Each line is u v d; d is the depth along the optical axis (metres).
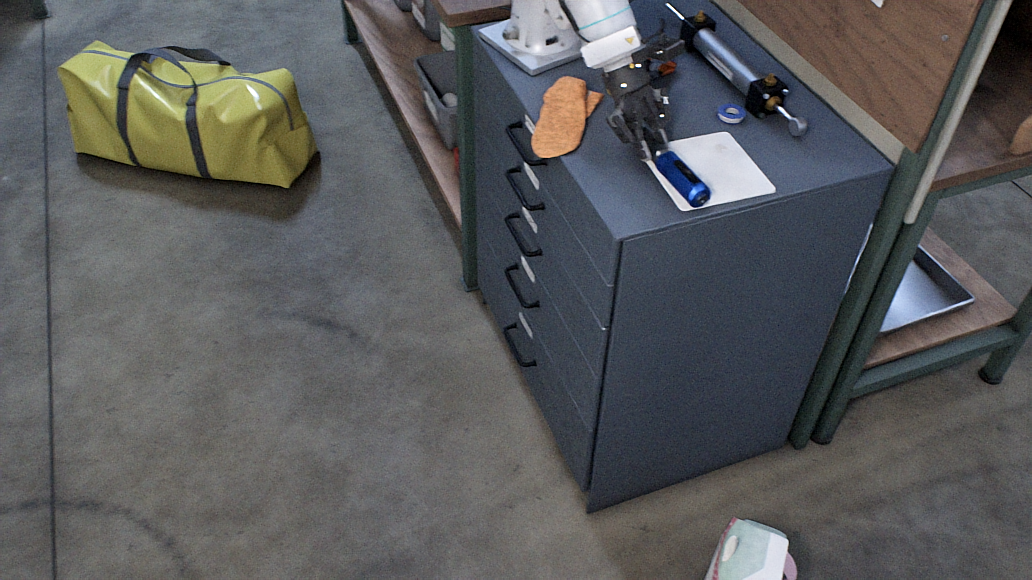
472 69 2.087
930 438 2.251
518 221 1.962
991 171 1.672
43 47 3.523
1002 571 1.996
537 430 2.247
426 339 2.458
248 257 2.680
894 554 2.021
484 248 2.312
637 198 1.526
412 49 3.169
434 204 2.871
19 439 2.201
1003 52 1.955
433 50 3.167
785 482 2.151
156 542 2.010
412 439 2.221
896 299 2.289
